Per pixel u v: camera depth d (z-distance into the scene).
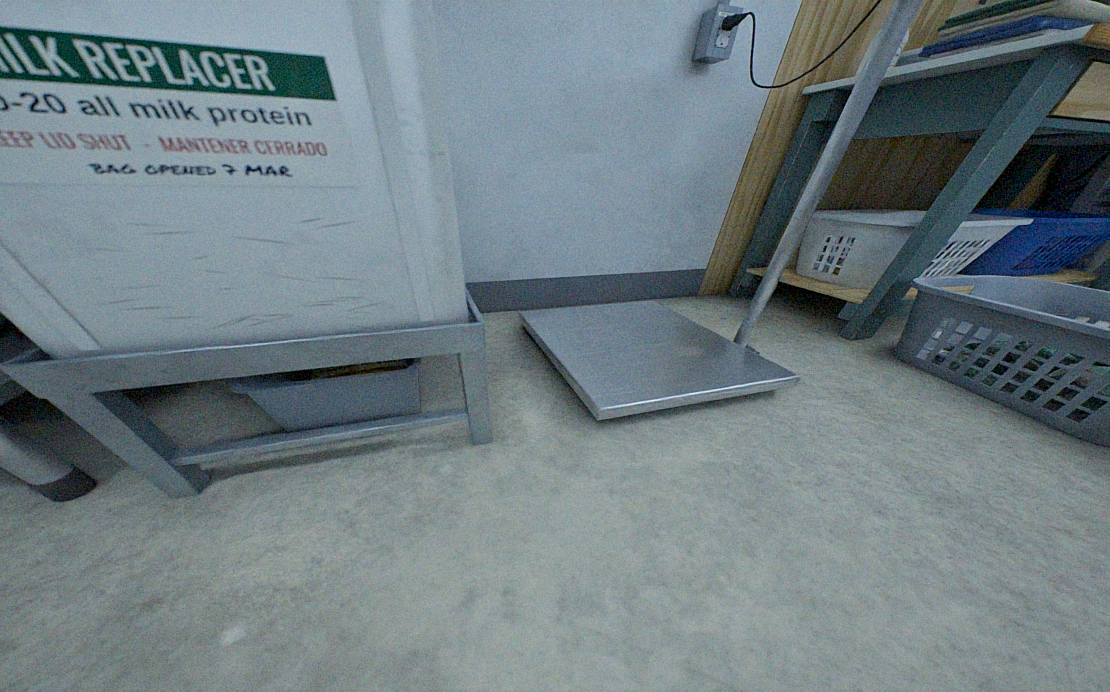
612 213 1.144
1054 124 0.755
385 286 0.415
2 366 0.347
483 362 0.519
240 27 0.263
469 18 0.769
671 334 0.946
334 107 0.304
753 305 0.882
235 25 0.261
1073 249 1.376
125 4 0.242
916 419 0.727
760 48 0.960
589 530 0.486
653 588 0.419
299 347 0.418
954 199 0.819
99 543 0.458
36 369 0.356
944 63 0.781
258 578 0.422
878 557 0.458
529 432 0.670
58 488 0.498
